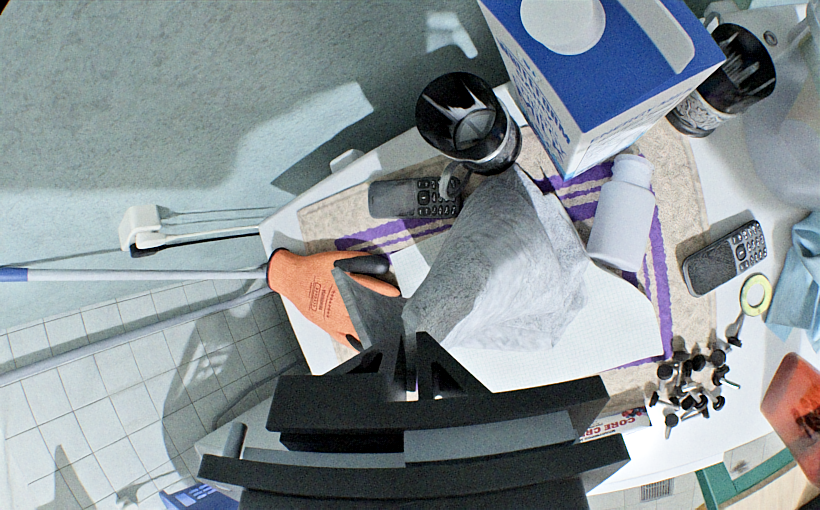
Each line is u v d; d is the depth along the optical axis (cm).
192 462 88.7
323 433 7.1
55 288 47.1
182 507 51.2
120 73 17.5
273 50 26.4
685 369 26.7
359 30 28.5
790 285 20.4
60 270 36.4
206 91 27.2
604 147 17.7
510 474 5.6
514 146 30.6
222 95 29.4
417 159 37.6
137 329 86.6
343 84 38.3
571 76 9.9
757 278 22.9
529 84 14.7
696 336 27.1
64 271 37.1
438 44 35.7
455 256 18.2
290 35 25.3
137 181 35.3
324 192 44.0
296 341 157.8
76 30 10.3
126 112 22.4
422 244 38.8
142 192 38.7
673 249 27.2
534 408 6.8
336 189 43.0
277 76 30.9
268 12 21.0
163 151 32.9
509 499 5.5
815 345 18.8
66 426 53.1
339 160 45.0
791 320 20.7
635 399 31.1
